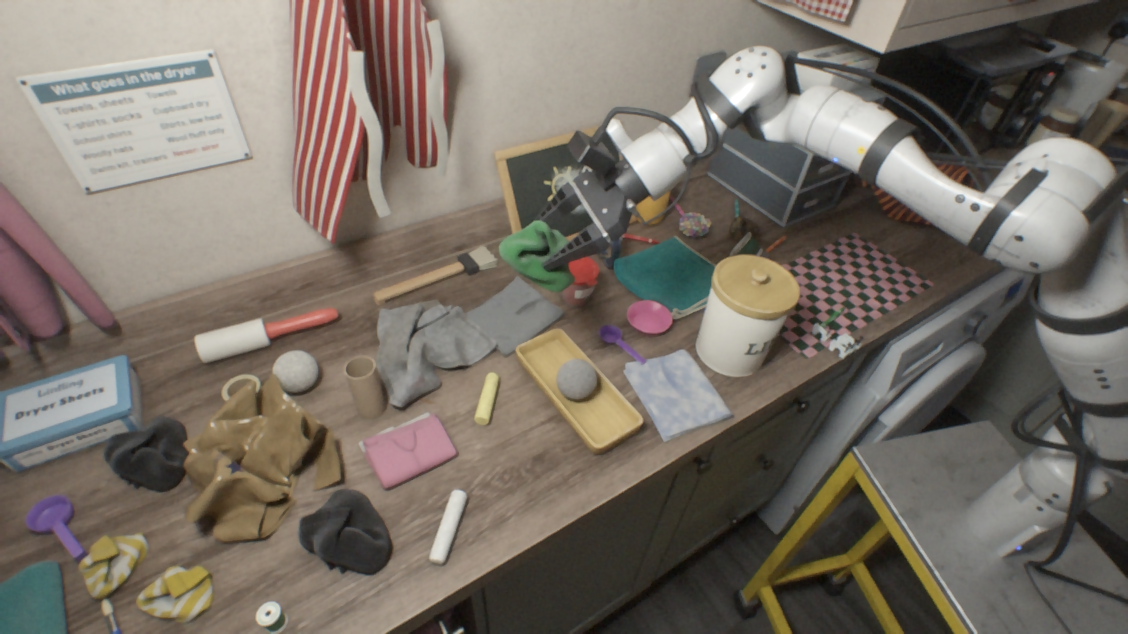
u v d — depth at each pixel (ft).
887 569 5.527
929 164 1.800
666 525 3.810
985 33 5.076
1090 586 2.813
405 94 2.990
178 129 2.509
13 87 2.136
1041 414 6.032
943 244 4.293
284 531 2.436
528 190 3.706
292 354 2.851
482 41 3.061
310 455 2.698
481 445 2.800
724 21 3.935
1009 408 6.295
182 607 2.146
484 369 3.140
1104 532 5.953
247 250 3.064
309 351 3.146
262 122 2.706
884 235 4.323
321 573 2.325
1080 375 2.024
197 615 2.167
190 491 2.531
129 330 2.909
